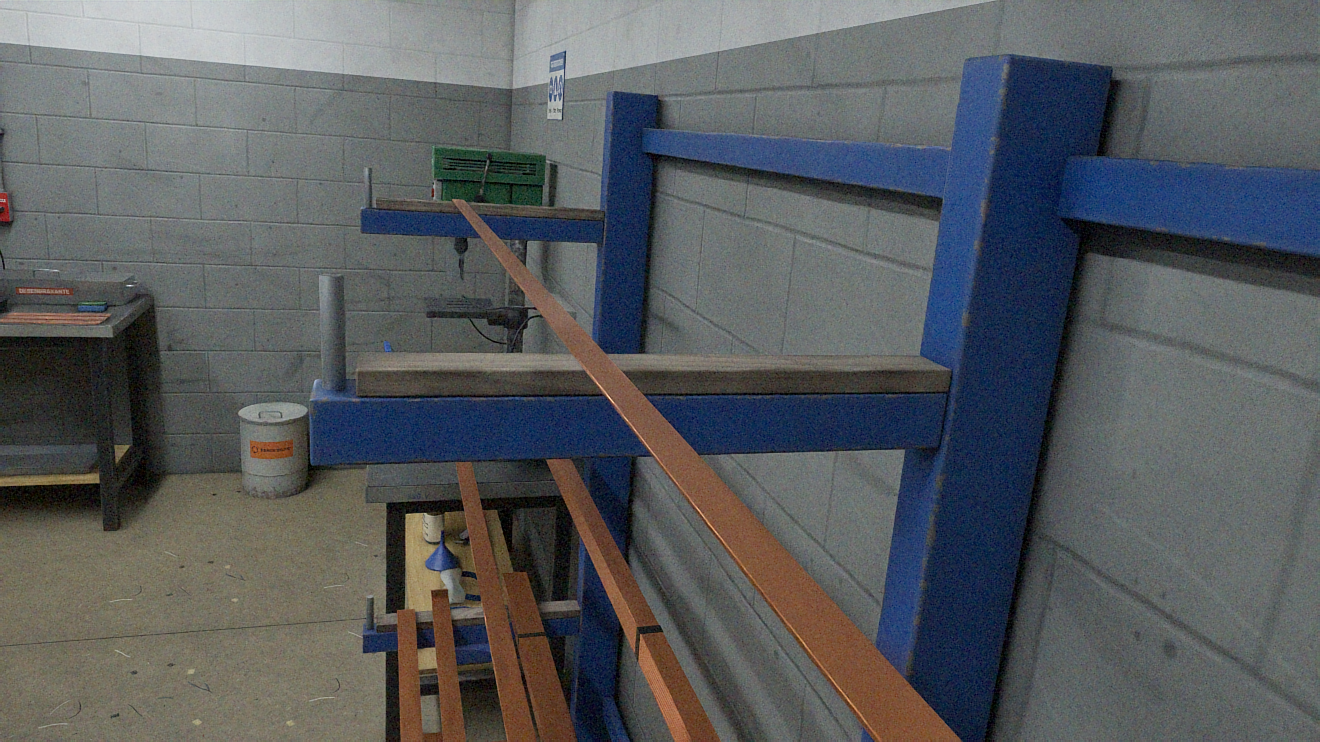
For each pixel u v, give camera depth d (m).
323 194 4.126
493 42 4.163
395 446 0.636
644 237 1.988
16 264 3.856
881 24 1.077
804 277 1.274
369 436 0.629
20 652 2.834
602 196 1.975
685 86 1.783
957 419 0.760
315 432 0.618
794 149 1.209
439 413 0.639
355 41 4.001
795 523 1.301
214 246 4.055
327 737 2.563
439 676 1.866
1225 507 0.635
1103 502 0.743
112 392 4.092
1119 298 0.727
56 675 2.737
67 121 3.774
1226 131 0.635
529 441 0.663
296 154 4.052
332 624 3.125
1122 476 0.724
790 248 1.319
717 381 0.694
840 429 0.736
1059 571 0.791
